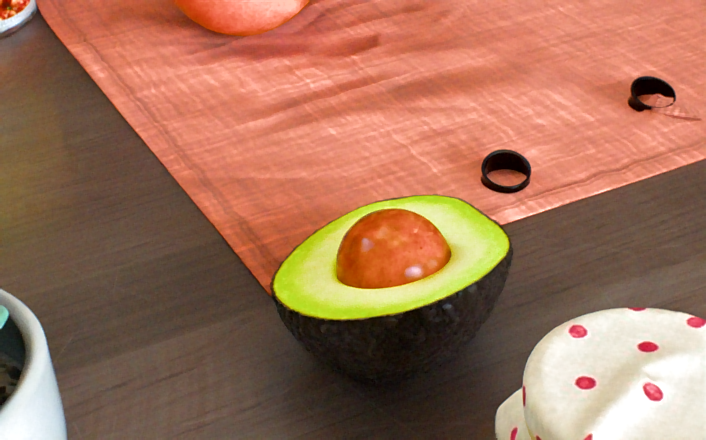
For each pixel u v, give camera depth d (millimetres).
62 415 305
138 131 514
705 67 541
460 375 383
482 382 380
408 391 377
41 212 468
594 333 279
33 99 542
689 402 259
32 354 292
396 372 352
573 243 438
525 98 525
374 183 474
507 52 561
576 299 412
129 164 494
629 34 570
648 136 493
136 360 395
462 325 350
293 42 577
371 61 558
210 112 525
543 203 458
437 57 559
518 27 581
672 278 419
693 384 264
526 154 487
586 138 495
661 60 548
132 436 366
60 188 481
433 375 383
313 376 385
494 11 597
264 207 463
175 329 407
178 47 577
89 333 407
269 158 492
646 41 564
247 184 477
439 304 338
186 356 395
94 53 575
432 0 610
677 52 553
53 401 296
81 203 472
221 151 498
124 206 469
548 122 507
